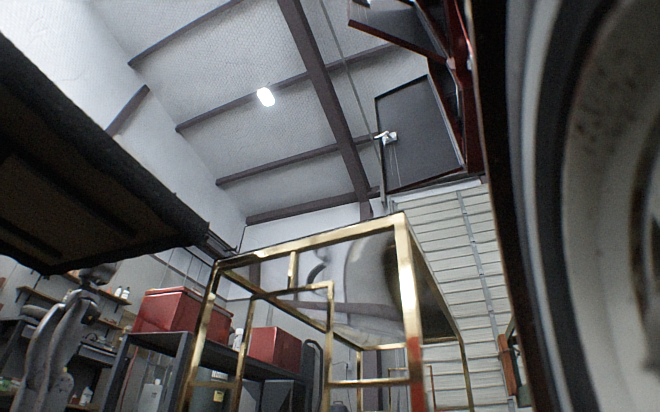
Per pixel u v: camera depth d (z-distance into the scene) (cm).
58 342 99.9
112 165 69.5
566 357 30.2
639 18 13.4
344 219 614.2
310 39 420.4
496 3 34.4
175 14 414.0
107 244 109.7
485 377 356.3
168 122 540.1
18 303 265.5
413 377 46.8
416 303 54.5
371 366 392.7
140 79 487.4
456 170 159.8
